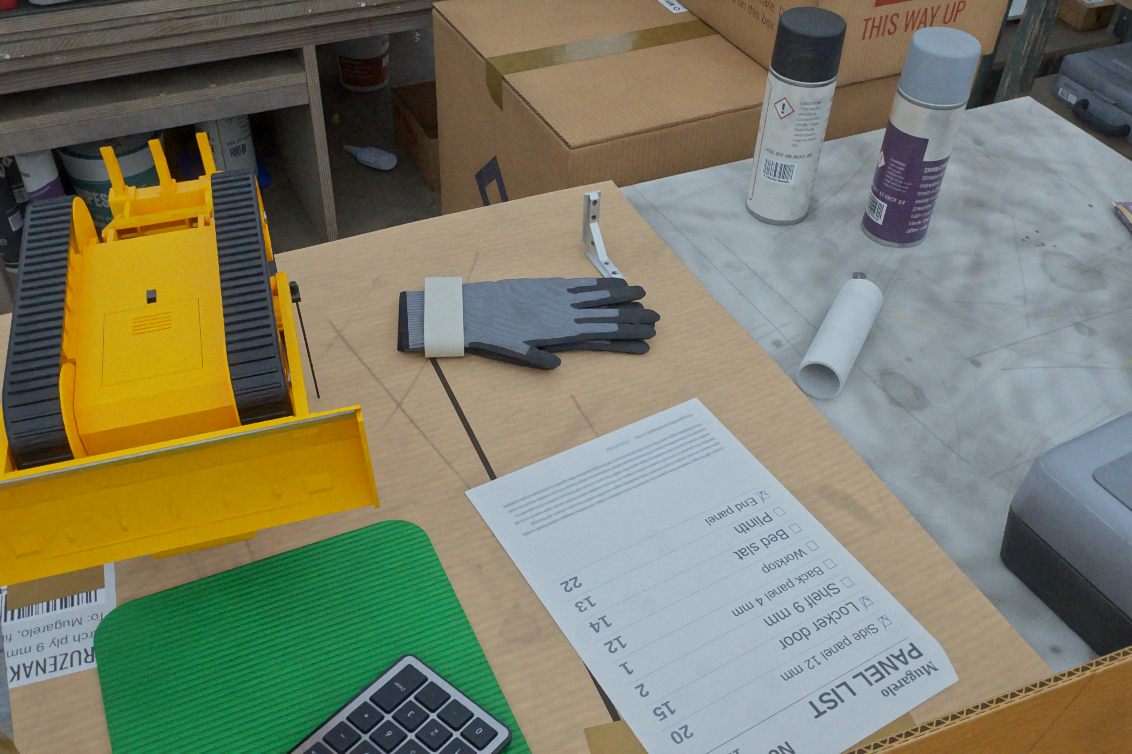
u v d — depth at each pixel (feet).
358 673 2.226
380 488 2.619
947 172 3.969
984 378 3.126
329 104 6.824
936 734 1.398
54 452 1.881
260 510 1.995
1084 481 2.342
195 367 2.015
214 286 2.192
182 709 2.150
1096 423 3.005
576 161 3.936
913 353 3.196
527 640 2.317
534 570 2.453
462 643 2.290
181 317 2.121
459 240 3.384
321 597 2.362
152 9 4.525
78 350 2.052
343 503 2.034
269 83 5.035
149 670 2.211
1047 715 1.523
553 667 2.271
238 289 2.087
